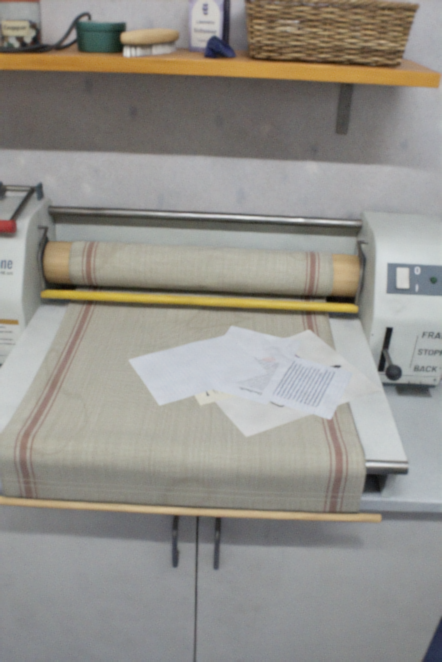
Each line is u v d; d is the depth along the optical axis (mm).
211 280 1202
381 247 1123
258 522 1006
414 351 1149
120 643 1220
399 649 1202
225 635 1190
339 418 942
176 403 961
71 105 1218
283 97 1198
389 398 1166
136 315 1200
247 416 937
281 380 1024
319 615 1144
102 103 1215
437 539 1017
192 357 1076
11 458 858
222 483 869
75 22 993
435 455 1026
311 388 1008
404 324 1118
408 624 1153
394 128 1222
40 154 1274
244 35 1139
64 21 1134
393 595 1104
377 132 1227
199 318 1187
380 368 1171
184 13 1121
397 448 886
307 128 1228
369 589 1096
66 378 1008
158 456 855
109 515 1010
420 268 1115
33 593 1138
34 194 1322
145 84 1193
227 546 1042
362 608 1128
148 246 1210
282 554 1049
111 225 1301
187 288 1226
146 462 855
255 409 954
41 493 894
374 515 898
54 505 899
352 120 1216
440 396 1178
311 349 1116
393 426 931
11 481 884
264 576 1084
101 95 1206
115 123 1236
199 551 1052
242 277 1197
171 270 1195
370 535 1016
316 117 1216
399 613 1134
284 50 973
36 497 899
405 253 1120
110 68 976
